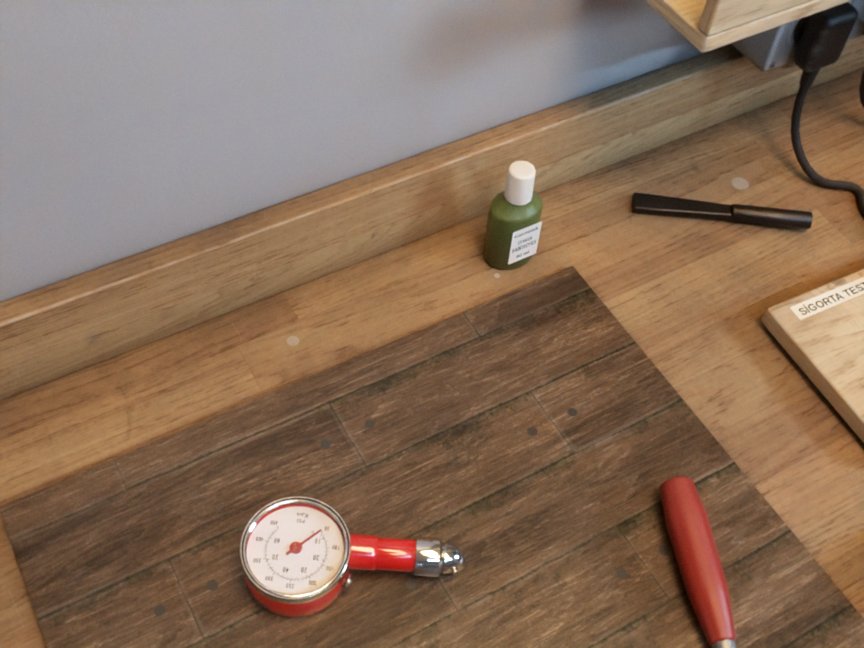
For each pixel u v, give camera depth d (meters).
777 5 0.597
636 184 0.811
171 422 0.656
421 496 0.629
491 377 0.686
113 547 0.598
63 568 0.589
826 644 0.586
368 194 0.695
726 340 0.721
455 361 0.692
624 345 0.709
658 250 0.770
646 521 0.627
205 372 0.681
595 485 0.641
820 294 0.724
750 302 0.744
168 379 0.676
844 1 0.630
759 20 0.599
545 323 0.716
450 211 0.757
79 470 0.632
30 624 0.572
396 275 0.741
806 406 0.691
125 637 0.567
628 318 0.728
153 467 0.631
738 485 0.646
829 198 0.814
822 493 0.651
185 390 0.671
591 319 0.721
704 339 0.721
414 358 0.692
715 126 0.859
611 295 0.740
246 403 0.663
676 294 0.744
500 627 0.582
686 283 0.751
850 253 0.779
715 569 0.585
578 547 0.614
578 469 0.647
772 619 0.594
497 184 0.762
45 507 0.611
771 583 0.607
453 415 0.666
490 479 0.639
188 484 0.626
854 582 0.615
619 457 0.654
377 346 0.701
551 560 0.608
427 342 0.701
